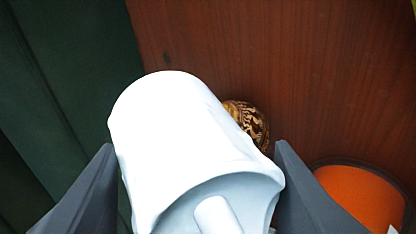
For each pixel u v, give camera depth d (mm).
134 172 95
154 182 88
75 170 383
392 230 190
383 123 187
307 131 221
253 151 94
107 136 370
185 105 106
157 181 88
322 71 185
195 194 91
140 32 236
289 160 96
